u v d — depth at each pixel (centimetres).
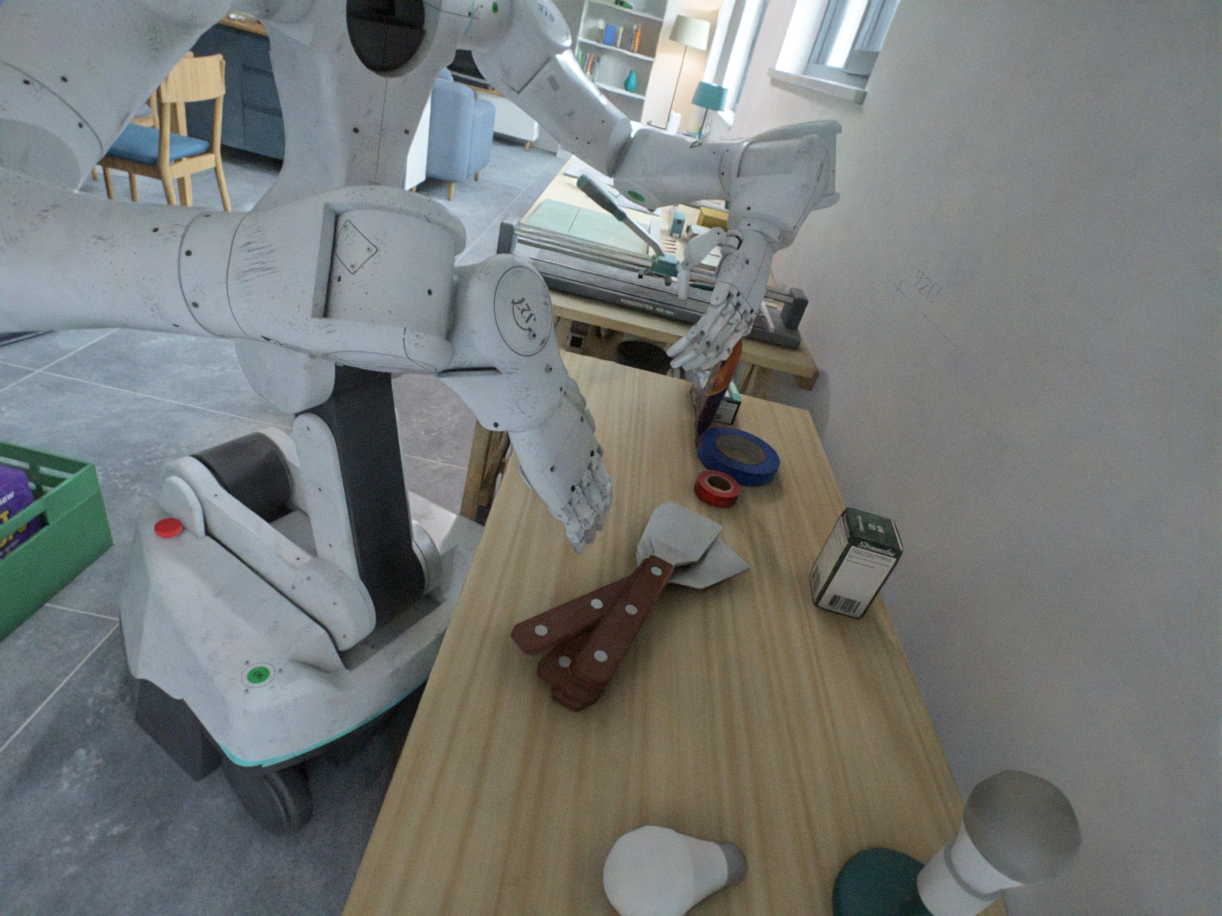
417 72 74.4
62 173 47.8
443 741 52.8
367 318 36.9
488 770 51.7
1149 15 66.4
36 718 118.2
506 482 83.1
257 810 109.0
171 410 199.2
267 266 37.3
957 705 71.0
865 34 195.9
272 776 102.6
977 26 102.7
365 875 43.8
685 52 637.4
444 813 48.3
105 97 48.4
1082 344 65.1
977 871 41.1
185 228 37.9
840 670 69.5
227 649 96.8
